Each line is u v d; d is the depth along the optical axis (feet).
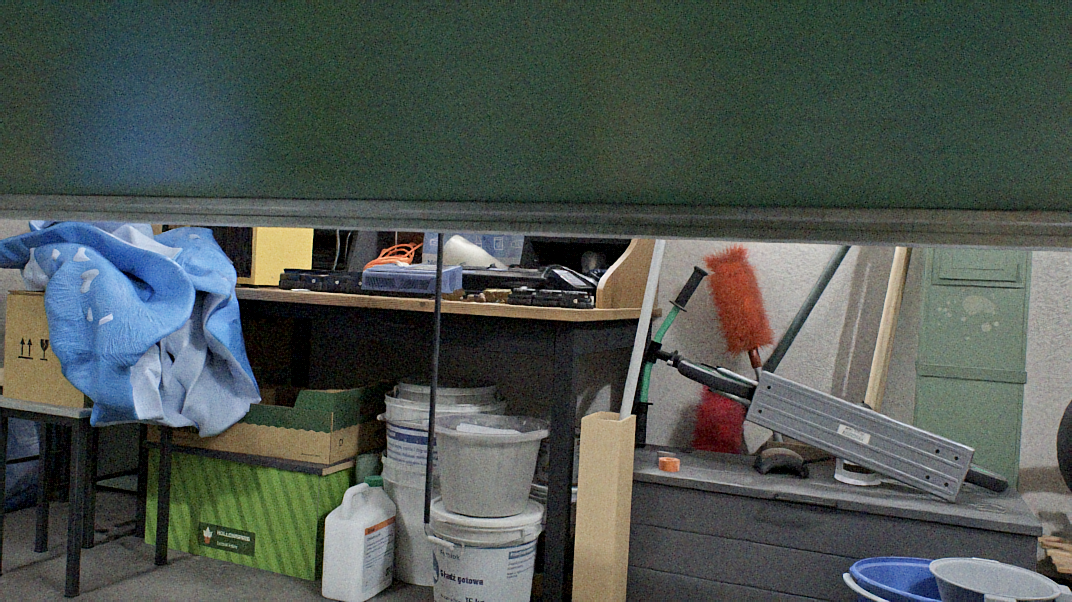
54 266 6.447
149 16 0.931
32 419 6.808
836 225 2.464
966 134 1.333
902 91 1.085
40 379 6.832
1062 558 6.612
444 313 7.048
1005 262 6.980
